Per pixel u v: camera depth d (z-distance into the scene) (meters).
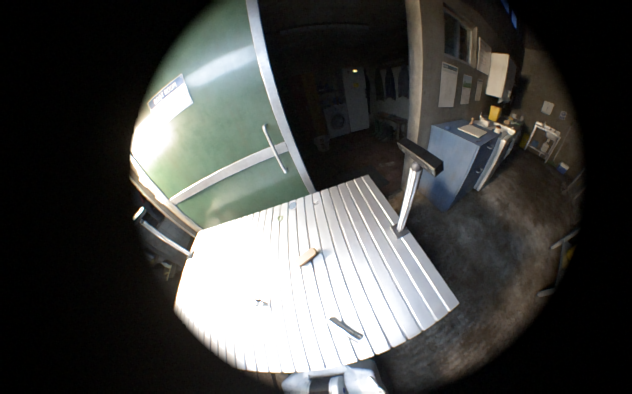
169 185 0.328
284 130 0.574
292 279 0.358
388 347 0.175
